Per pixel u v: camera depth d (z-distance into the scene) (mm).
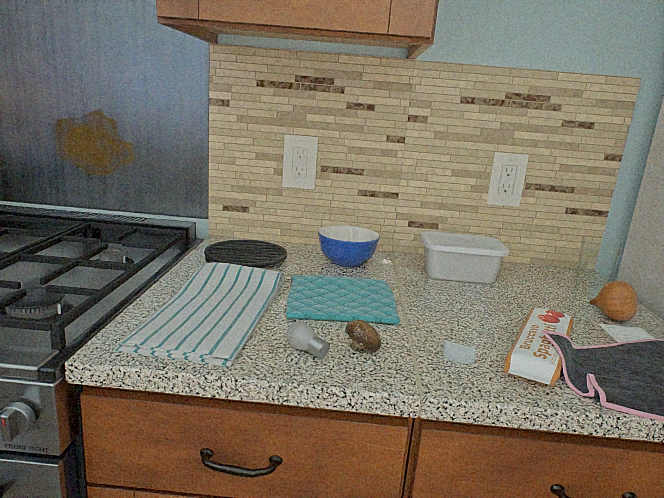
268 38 1111
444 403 622
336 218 1212
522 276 1123
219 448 681
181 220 1242
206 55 1124
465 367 704
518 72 1098
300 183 1186
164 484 704
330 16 790
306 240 1232
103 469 702
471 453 662
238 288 896
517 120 1127
